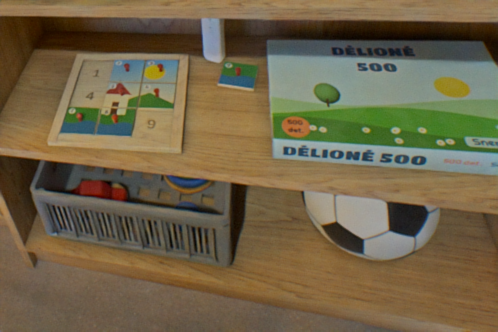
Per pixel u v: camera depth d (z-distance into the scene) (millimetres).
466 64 792
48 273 1111
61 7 673
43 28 1171
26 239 1087
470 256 893
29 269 1127
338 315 925
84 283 1078
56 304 1054
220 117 861
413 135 709
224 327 957
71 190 1116
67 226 1041
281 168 759
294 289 906
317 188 730
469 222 940
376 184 709
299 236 981
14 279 1115
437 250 911
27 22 1091
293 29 982
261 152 789
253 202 1057
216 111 874
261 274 938
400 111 746
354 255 932
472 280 862
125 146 839
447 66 797
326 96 796
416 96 762
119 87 952
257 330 942
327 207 862
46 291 1080
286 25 981
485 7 512
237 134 826
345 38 956
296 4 576
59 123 908
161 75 956
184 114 877
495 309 822
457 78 774
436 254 906
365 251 843
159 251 987
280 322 946
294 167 756
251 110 860
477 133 692
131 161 824
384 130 725
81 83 991
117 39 1091
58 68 1052
